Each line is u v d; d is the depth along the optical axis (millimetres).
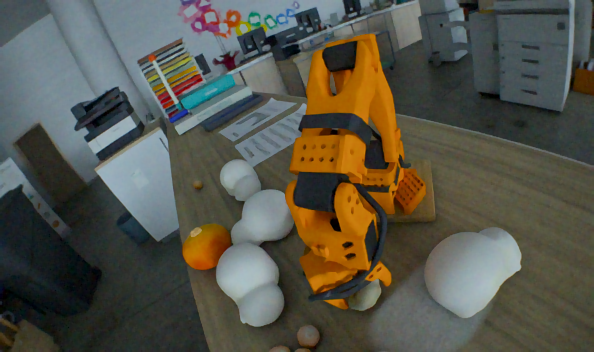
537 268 190
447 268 188
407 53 4247
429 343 191
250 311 255
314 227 191
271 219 366
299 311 279
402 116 580
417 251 285
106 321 1418
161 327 1275
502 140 371
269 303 258
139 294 1582
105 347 1209
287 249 374
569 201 221
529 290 178
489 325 175
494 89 1916
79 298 1524
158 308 1418
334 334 239
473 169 352
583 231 183
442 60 3168
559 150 1175
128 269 1888
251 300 261
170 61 1826
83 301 1551
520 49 1455
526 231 230
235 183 509
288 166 583
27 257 1197
